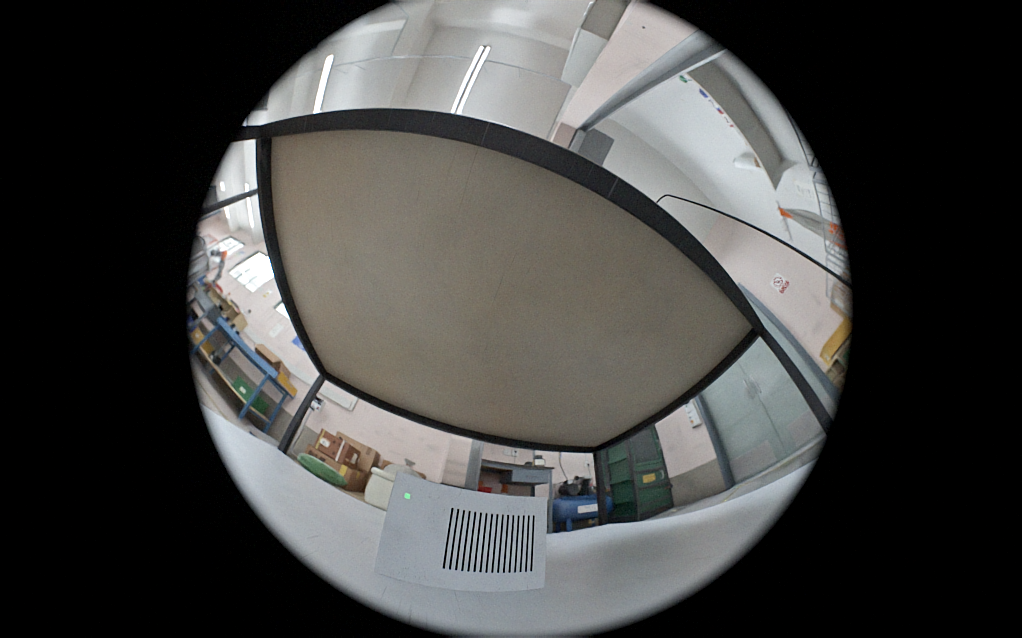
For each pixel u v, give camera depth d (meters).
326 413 1.582
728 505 0.230
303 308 0.528
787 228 0.817
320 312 0.531
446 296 0.462
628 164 2.114
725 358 0.565
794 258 0.905
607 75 0.390
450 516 0.212
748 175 0.853
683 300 0.428
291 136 0.173
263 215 0.251
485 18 0.735
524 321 0.495
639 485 1.672
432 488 0.241
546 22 0.778
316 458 0.788
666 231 0.297
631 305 0.449
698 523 0.229
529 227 0.359
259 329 1.554
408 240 0.379
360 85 1.225
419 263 0.412
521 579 0.140
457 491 0.253
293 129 0.145
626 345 0.531
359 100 1.402
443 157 0.281
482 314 0.489
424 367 0.647
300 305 0.520
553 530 1.514
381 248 0.390
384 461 1.352
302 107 1.046
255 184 1.616
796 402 0.668
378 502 0.757
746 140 0.435
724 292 0.358
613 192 0.272
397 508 0.187
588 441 1.060
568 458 2.414
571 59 0.444
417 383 0.722
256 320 1.583
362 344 0.609
